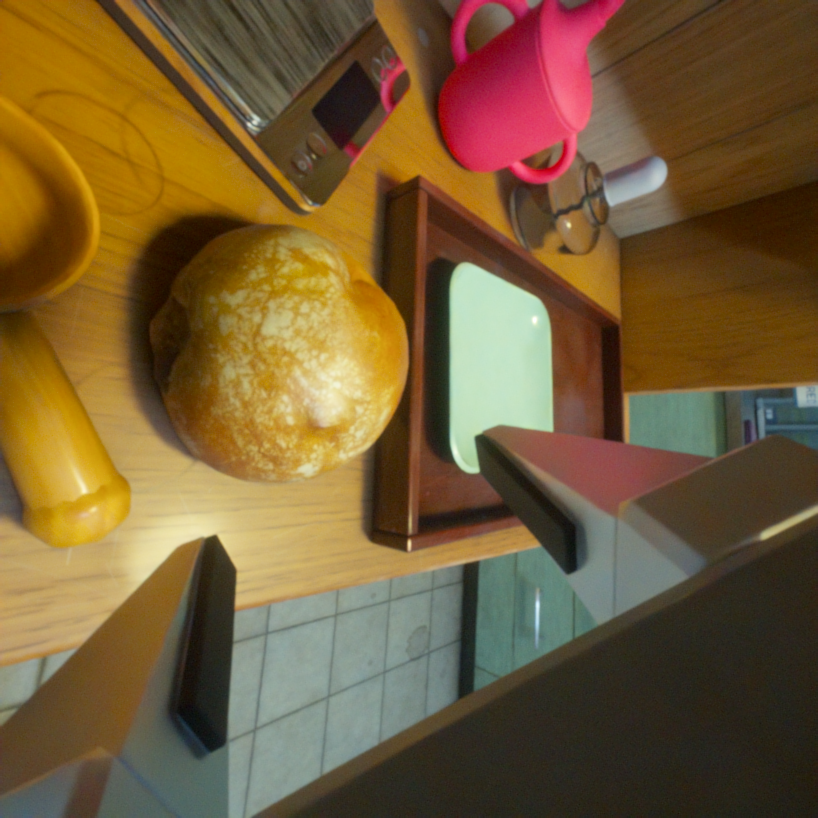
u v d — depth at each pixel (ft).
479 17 1.013
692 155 1.400
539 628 4.248
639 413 3.947
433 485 0.833
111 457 0.469
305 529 0.644
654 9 0.980
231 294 0.431
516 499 0.233
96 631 0.176
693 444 3.620
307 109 0.629
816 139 1.319
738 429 3.372
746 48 1.058
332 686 3.686
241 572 0.568
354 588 3.924
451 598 4.948
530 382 1.108
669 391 1.692
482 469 0.273
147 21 0.482
